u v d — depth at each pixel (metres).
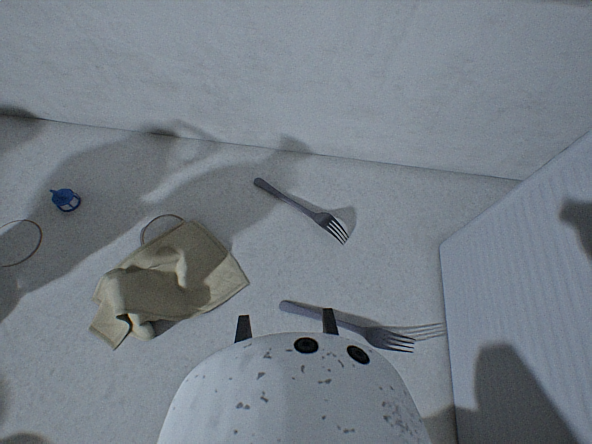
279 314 0.450
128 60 0.443
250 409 0.071
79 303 0.442
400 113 0.471
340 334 0.442
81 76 0.479
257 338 0.094
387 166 0.576
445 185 0.565
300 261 0.487
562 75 0.387
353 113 0.482
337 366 0.082
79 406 0.388
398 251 0.503
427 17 0.345
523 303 0.310
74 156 0.550
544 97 0.418
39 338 0.420
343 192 0.547
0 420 0.378
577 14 0.326
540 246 0.298
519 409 0.298
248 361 0.084
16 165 0.536
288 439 0.064
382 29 0.363
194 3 0.361
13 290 0.445
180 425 0.076
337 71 0.419
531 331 0.295
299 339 0.090
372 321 0.452
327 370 0.080
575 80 0.391
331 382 0.077
